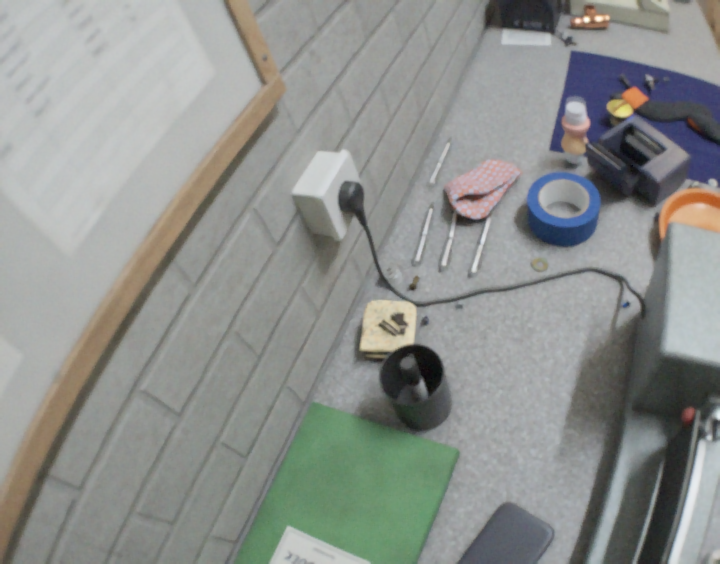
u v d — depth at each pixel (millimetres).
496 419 610
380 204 793
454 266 764
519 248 748
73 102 292
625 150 776
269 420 623
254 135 492
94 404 373
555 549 494
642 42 978
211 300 486
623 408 563
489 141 903
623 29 1027
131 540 427
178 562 497
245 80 444
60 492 345
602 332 630
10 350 284
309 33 532
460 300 714
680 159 675
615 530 445
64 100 285
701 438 404
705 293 416
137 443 424
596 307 654
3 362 280
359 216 610
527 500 539
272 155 525
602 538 445
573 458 550
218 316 500
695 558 381
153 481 449
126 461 414
